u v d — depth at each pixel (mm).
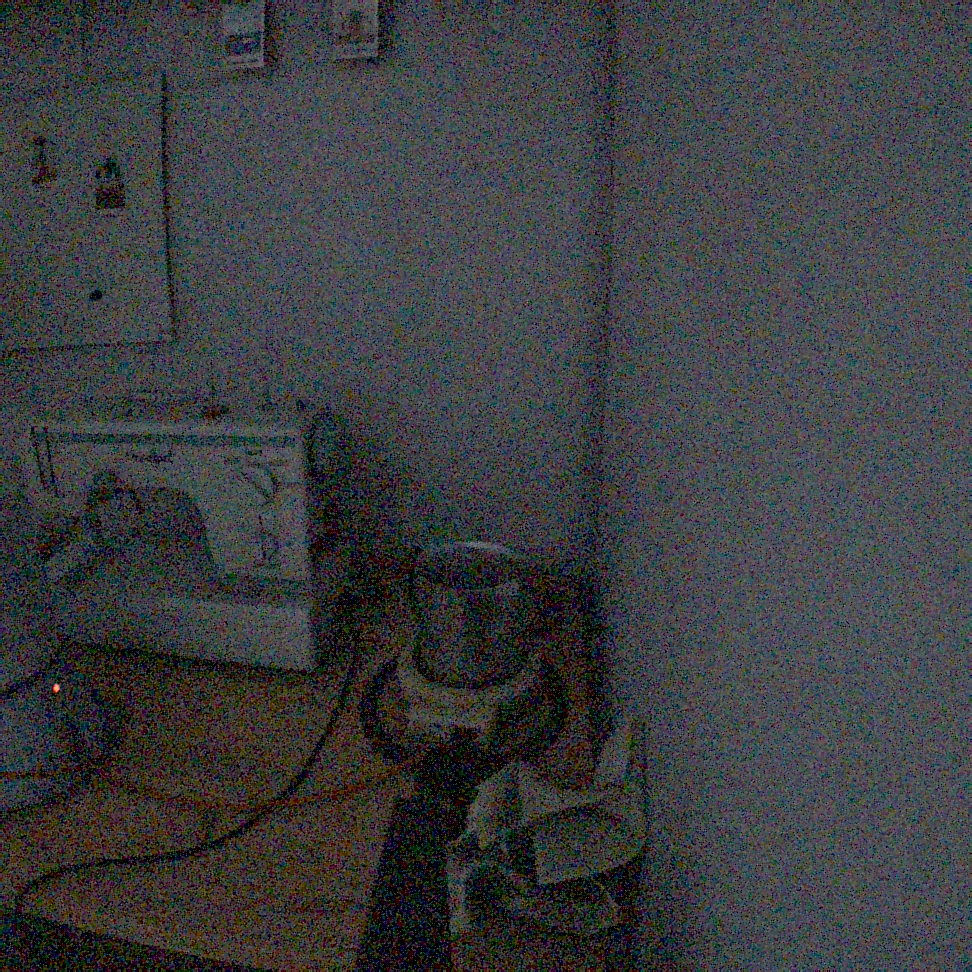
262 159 866
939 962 115
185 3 789
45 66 819
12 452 1034
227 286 928
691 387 409
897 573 160
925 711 141
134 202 881
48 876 500
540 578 1031
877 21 151
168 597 791
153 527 1063
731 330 321
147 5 790
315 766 673
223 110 843
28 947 1068
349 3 765
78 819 576
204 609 786
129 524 1065
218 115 846
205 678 795
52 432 763
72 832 561
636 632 595
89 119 839
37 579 595
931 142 135
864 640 176
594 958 478
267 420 758
